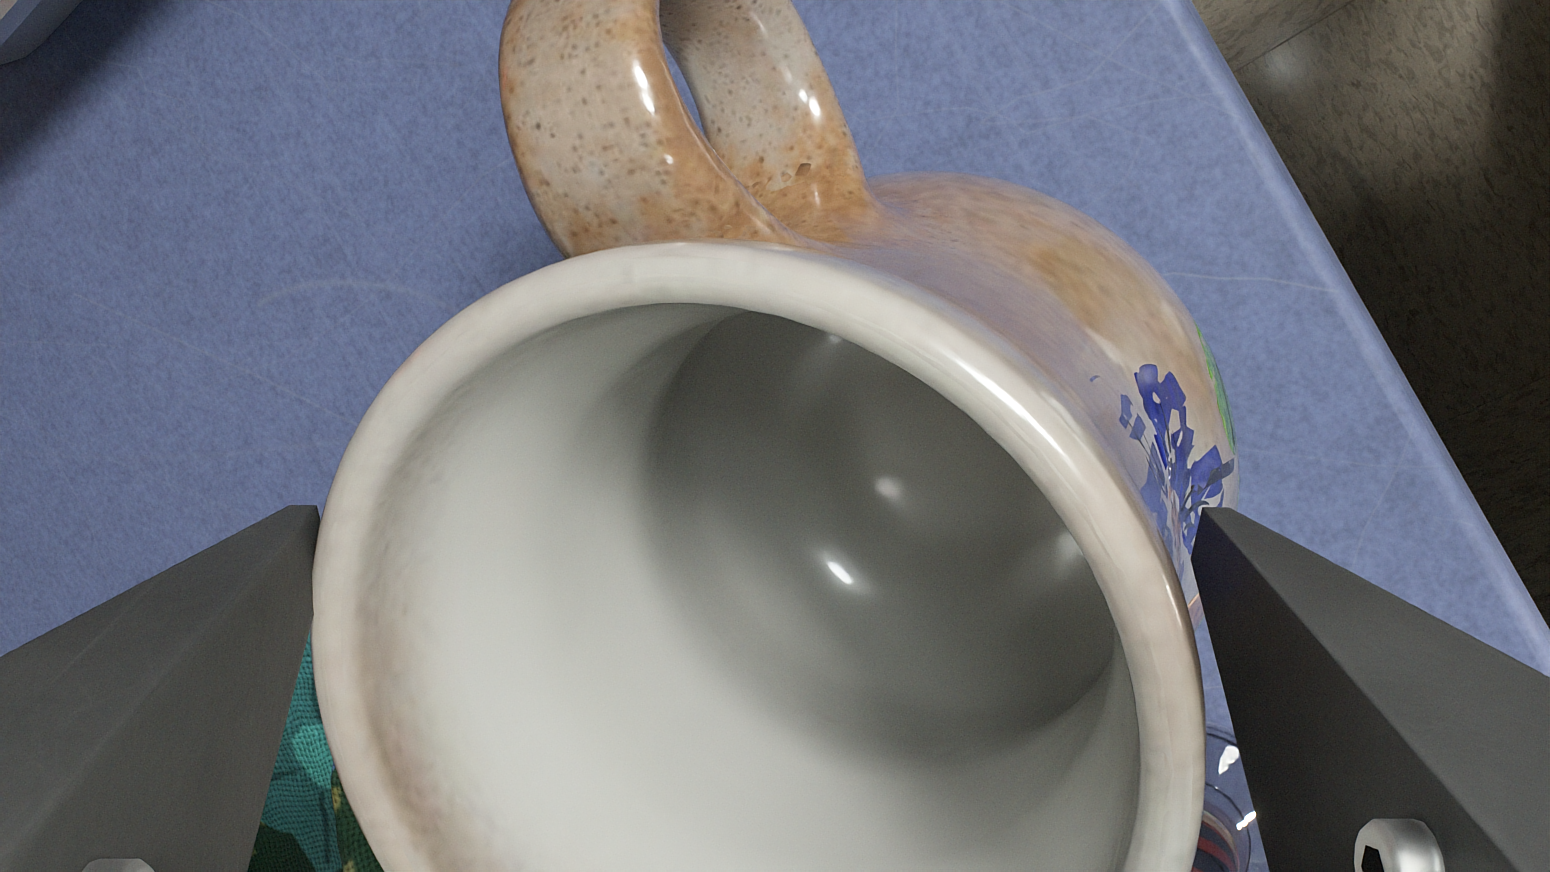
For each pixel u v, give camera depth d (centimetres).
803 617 19.7
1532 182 95.1
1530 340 97.6
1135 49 17.8
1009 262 14.3
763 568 19.8
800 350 19.3
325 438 24.0
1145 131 18.1
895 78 19.0
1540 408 98.4
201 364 24.6
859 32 19.0
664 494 18.1
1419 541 18.1
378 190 22.4
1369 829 8.1
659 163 11.1
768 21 14.4
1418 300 99.5
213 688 9.7
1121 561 9.3
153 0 23.0
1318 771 9.5
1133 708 11.0
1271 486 18.6
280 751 26.1
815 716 17.7
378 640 12.4
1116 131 18.2
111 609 9.9
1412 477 18.0
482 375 11.4
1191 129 17.8
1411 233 98.5
